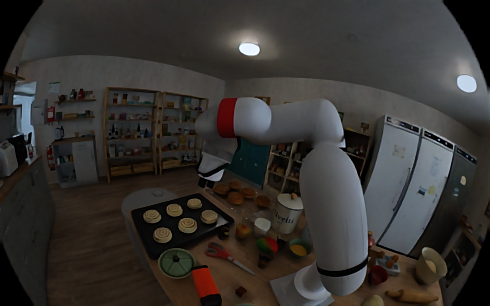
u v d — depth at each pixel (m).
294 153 2.593
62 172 1.302
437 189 0.651
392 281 0.228
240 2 0.769
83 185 1.593
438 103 0.627
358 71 1.406
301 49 1.443
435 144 0.682
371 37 0.655
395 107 1.417
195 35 1.404
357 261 0.117
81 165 1.498
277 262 0.445
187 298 0.261
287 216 0.587
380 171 1.328
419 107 1.059
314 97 2.418
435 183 0.687
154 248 0.396
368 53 0.913
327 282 0.142
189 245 0.452
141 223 0.489
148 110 2.586
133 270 0.819
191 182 2.848
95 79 1.476
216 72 3.110
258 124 0.240
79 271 0.442
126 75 1.953
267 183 3.048
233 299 0.287
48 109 0.798
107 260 0.760
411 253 0.811
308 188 0.153
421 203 0.848
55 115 0.988
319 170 0.144
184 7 0.804
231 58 2.184
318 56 1.480
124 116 2.002
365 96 1.772
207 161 0.320
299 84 2.567
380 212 1.313
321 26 0.862
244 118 0.236
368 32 0.618
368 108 1.778
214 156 0.318
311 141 0.241
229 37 1.457
